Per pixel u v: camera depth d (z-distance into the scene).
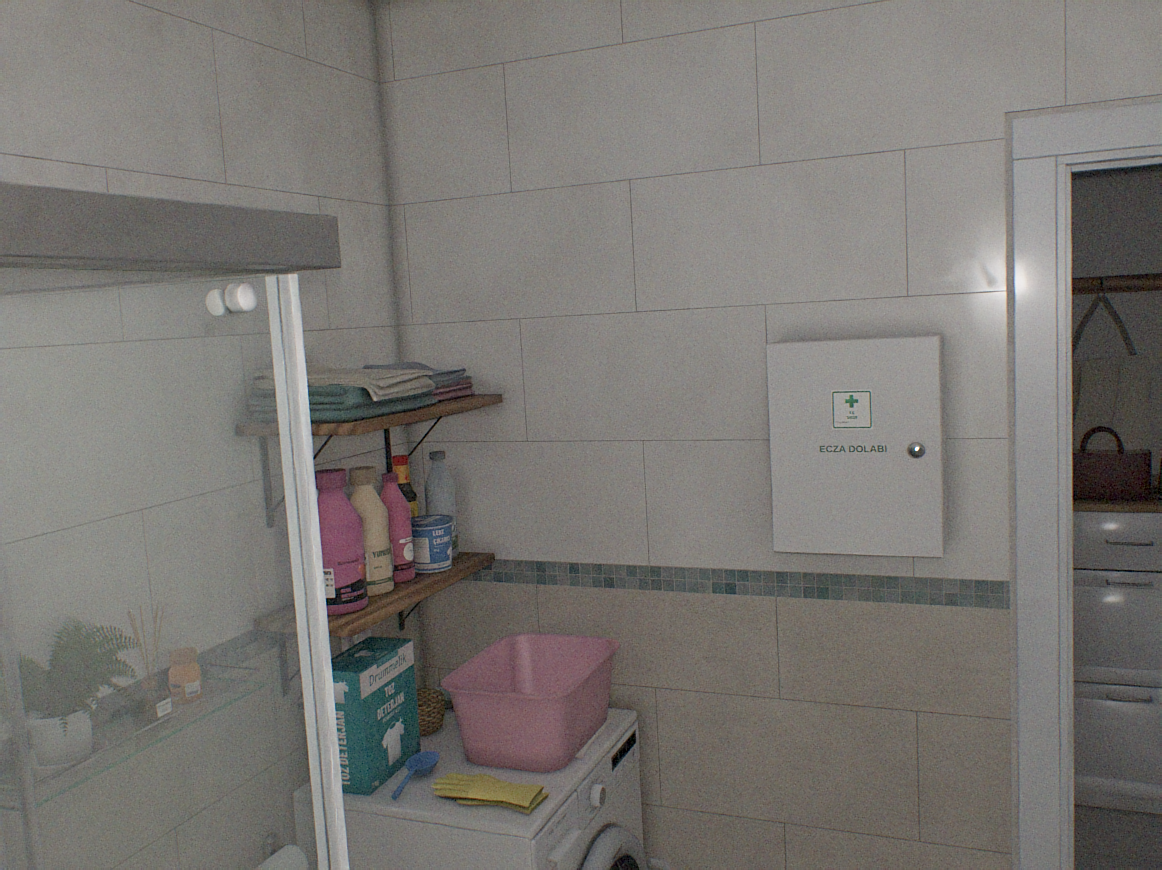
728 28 2.227
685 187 2.306
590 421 2.464
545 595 2.569
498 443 2.566
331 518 2.093
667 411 2.388
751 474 2.330
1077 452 3.567
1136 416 3.574
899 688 2.264
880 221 2.158
